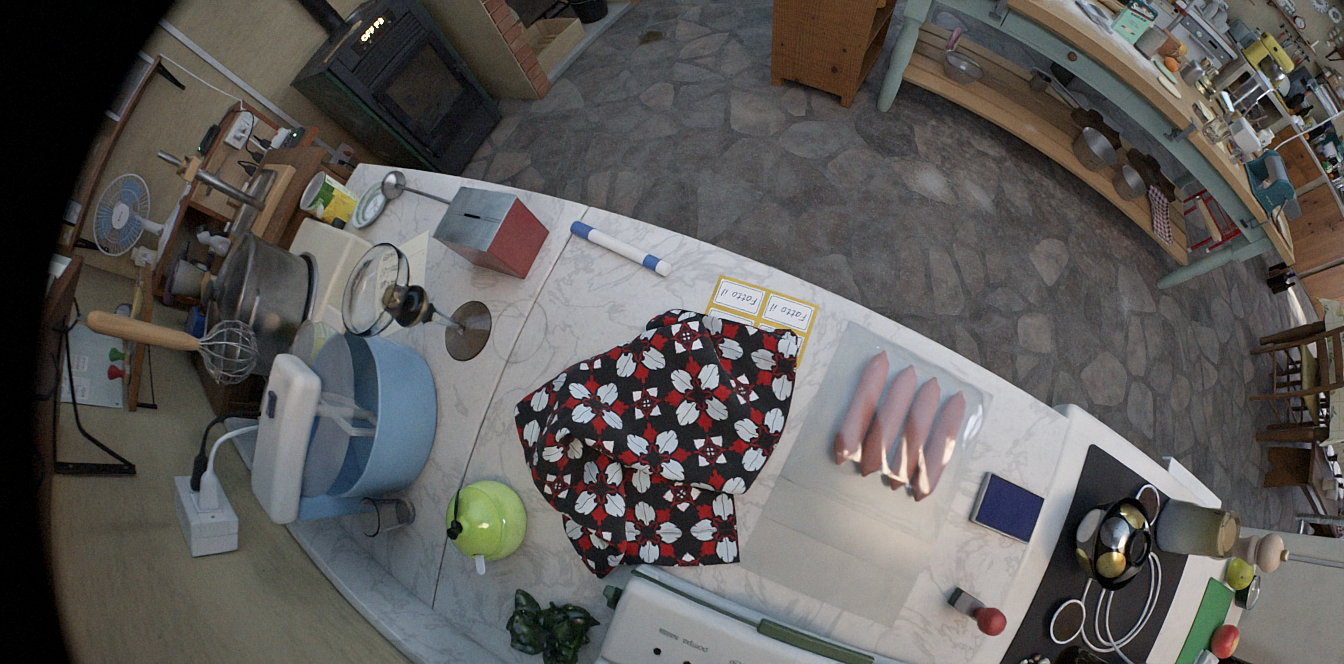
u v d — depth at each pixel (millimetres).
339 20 438
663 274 431
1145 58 549
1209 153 576
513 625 390
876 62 1395
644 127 1371
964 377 436
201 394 322
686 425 420
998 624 342
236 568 206
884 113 1377
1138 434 1318
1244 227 683
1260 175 522
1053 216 1360
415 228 446
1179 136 612
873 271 1340
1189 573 452
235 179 403
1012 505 419
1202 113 545
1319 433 799
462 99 1069
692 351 400
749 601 424
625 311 439
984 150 1373
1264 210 552
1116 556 357
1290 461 1104
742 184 1358
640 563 411
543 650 392
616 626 347
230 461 311
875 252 1344
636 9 1423
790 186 1356
